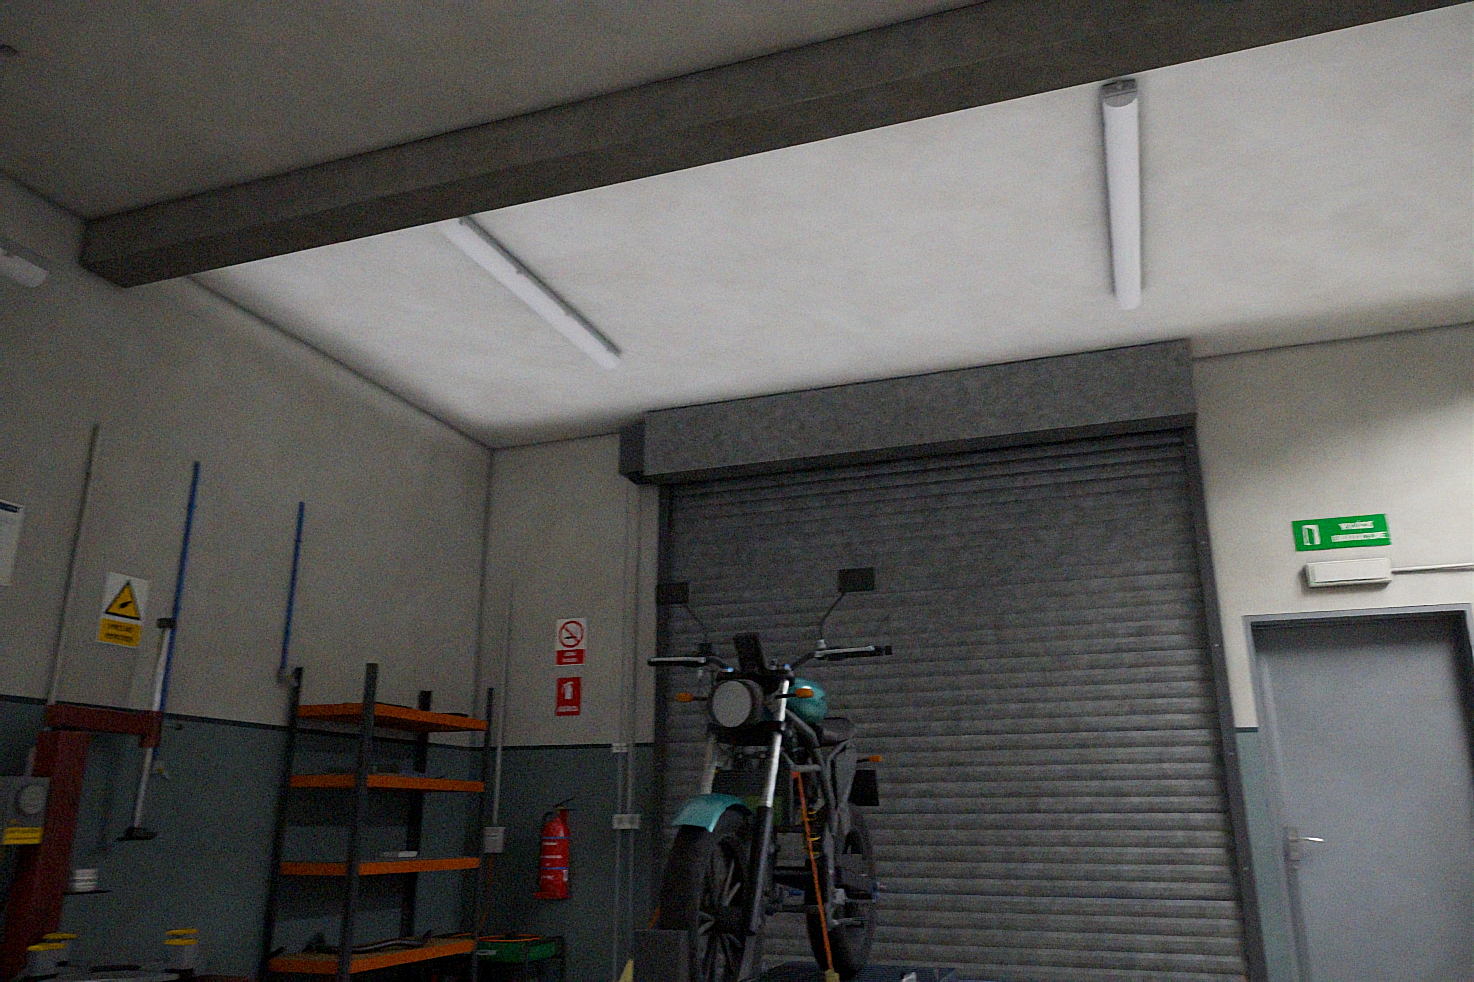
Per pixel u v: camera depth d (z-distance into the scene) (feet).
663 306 16.806
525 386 19.889
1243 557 17.555
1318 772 16.833
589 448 22.424
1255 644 17.625
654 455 20.691
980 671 18.330
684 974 8.316
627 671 20.759
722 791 10.744
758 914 9.415
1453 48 11.200
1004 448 19.336
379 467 19.651
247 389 16.813
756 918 9.375
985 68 10.506
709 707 10.486
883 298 16.543
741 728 10.422
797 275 15.851
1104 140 12.713
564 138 11.933
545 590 21.866
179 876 14.745
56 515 13.572
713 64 11.446
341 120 12.364
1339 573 16.847
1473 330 17.296
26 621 13.063
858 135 12.625
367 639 18.869
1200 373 18.581
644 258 15.378
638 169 12.134
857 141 12.736
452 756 20.849
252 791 16.099
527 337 17.882
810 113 11.175
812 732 11.292
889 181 13.529
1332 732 16.915
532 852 20.420
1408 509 16.923
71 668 13.555
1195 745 16.882
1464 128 12.488
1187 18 9.852
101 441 14.285
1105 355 18.216
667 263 15.515
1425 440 17.104
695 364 18.929
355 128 12.506
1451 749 16.320
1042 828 17.282
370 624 18.983
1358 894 16.228
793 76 11.100
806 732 11.250
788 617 19.789
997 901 17.177
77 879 12.572
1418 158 13.051
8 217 13.369
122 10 10.693
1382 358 17.648
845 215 14.286
